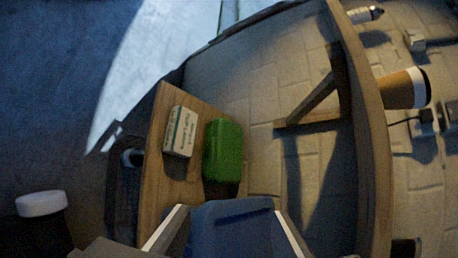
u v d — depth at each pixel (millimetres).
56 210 359
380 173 123
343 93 312
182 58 1106
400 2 319
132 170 764
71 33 557
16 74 366
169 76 1008
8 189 313
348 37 170
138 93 838
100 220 597
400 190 286
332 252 356
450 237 132
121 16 768
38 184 423
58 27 500
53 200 358
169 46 1028
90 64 643
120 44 768
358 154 314
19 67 375
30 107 426
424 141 263
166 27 1020
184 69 1150
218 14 1539
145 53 887
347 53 181
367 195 174
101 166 651
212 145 527
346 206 375
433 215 197
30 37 396
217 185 597
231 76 793
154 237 67
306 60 562
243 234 357
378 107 136
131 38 820
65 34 534
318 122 478
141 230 364
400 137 316
